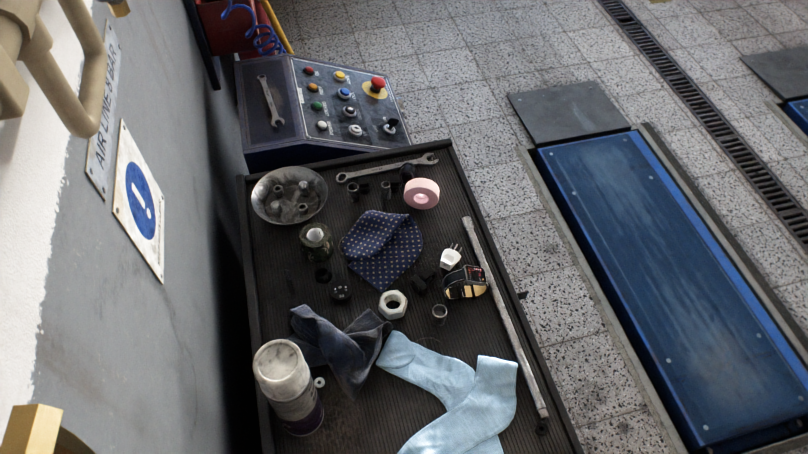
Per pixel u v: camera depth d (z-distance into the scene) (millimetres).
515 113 2726
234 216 1416
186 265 833
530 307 2079
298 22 3207
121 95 679
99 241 523
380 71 2928
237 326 1147
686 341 1960
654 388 1969
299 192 1112
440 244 1048
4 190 375
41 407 251
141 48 818
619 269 2144
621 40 3093
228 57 2047
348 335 895
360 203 1109
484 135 2633
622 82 2869
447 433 834
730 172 2487
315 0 3348
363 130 1312
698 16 3242
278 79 1329
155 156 781
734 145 2609
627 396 1870
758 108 2749
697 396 1839
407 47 3054
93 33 424
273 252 1038
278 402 709
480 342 928
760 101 2782
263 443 811
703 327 1992
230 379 974
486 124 2679
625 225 2273
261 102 1279
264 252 1039
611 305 2173
